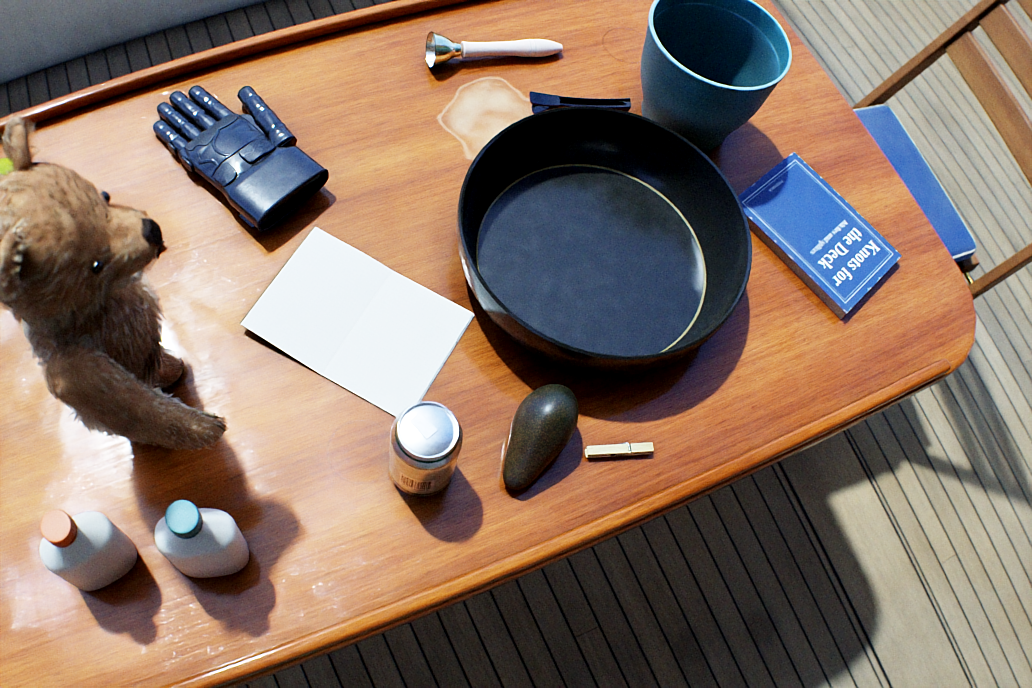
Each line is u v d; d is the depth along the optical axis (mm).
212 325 973
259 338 975
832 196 1148
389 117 1118
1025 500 1858
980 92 1474
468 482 942
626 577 1675
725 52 1148
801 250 1102
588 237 1078
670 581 1683
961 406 1933
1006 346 2023
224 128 1038
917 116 2296
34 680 790
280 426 938
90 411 665
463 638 1589
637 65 1213
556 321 1027
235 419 934
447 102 1140
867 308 1102
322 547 893
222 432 770
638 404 1004
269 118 1055
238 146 1023
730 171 1158
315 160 1078
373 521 911
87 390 648
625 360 928
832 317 1088
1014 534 1819
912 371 1074
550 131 1077
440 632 1588
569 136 1093
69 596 831
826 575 1726
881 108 1579
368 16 1163
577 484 957
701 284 1074
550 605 1635
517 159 1083
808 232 1116
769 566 1719
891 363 1074
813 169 1183
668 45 1146
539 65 1188
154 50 2034
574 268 1058
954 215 1497
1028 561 1796
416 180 1084
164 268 993
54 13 1837
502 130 1023
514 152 1072
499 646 1592
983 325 2037
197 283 991
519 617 1618
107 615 831
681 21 1118
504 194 1087
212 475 906
